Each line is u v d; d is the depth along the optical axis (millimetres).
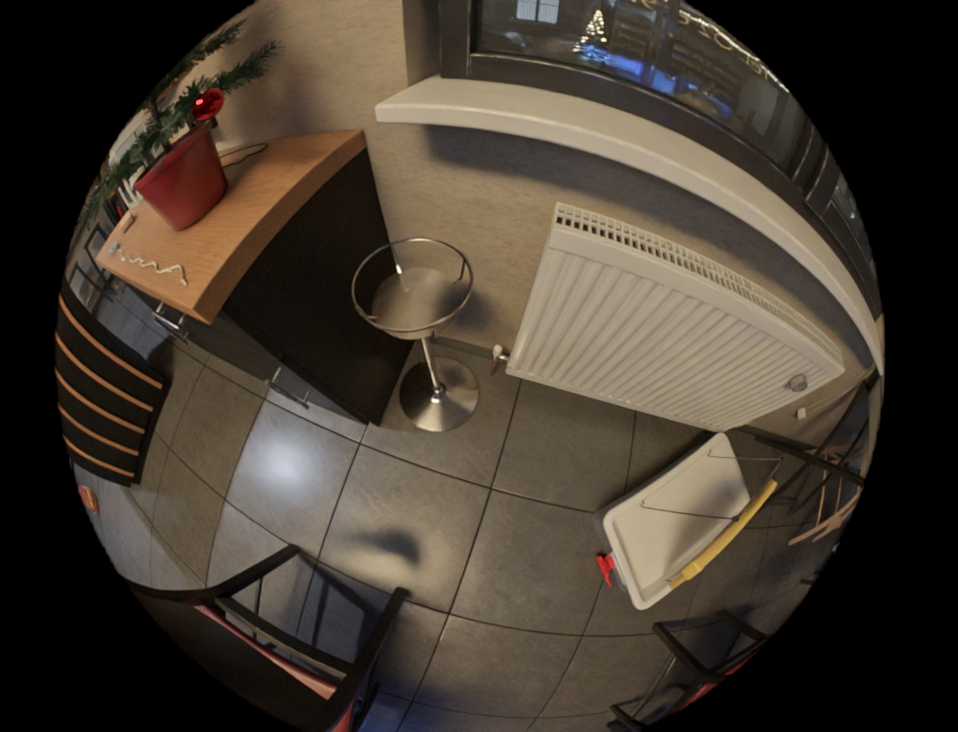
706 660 455
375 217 580
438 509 863
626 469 917
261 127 415
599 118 280
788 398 506
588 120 271
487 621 693
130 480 672
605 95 302
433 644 648
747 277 411
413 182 509
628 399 830
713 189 242
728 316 413
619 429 983
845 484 666
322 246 448
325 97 355
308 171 347
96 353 495
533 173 427
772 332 378
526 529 836
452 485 898
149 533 644
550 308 586
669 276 398
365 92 346
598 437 971
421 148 436
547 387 1053
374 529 824
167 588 525
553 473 918
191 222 305
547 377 868
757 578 623
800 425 734
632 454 940
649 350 586
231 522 774
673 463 897
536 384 1058
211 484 828
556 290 535
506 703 515
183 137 245
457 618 697
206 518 761
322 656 349
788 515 726
